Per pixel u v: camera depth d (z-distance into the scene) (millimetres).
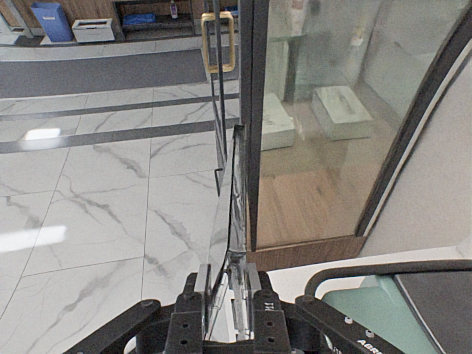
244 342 113
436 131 620
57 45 3681
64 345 1337
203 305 145
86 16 3804
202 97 2758
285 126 1171
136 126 2471
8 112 2665
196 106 2655
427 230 681
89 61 3355
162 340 134
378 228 870
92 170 2114
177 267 1564
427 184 661
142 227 1752
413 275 304
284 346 100
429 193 659
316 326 124
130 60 3348
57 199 1933
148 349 132
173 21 3689
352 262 572
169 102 2716
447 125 594
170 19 3742
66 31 3694
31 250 1676
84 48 3615
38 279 1555
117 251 1647
